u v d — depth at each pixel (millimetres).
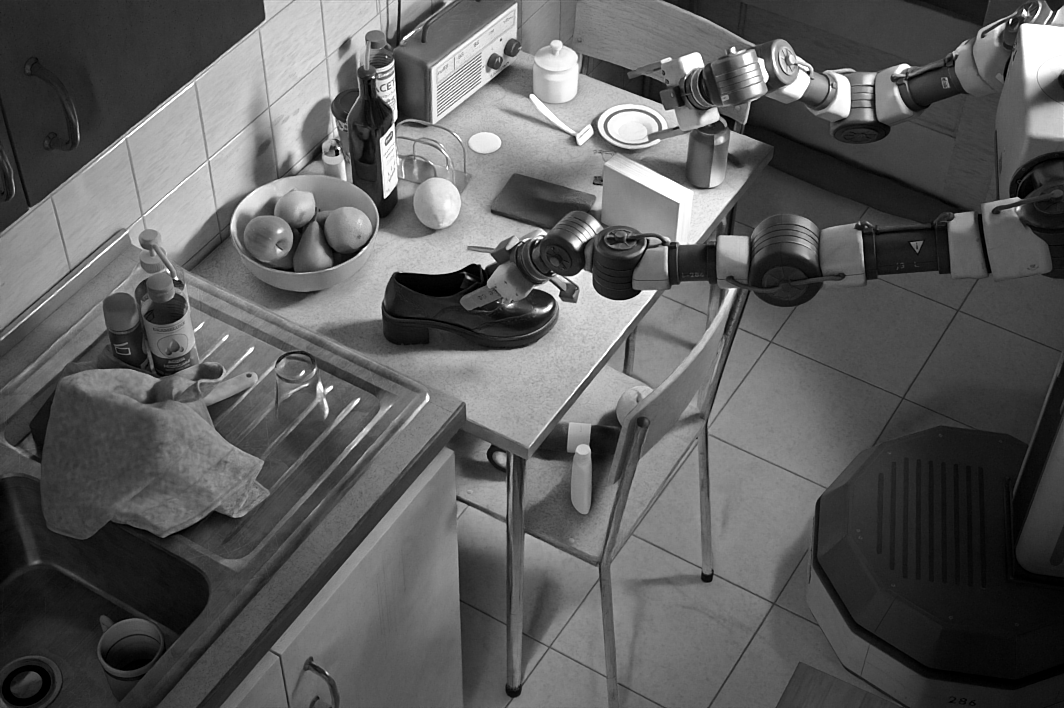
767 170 3983
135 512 2104
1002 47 2462
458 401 2268
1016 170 2214
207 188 2617
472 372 2509
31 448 2211
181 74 1883
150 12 1793
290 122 2749
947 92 2581
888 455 3049
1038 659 2803
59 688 2149
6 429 2228
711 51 3039
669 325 3626
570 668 3028
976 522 2945
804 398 3483
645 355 3564
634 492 2735
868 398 3485
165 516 2106
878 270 2215
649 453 2793
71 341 2337
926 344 3593
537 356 2533
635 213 2670
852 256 2199
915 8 3599
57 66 1699
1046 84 2244
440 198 2679
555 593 3141
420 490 2307
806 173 3910
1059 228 2109
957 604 2825
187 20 1854
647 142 2859
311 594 2078
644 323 3630
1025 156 2193
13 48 1633
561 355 2534
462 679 3010
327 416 2253
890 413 3457
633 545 3219
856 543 2912
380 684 2465
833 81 2650
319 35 2721
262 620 2023
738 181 2814
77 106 1750
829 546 2951
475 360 2526
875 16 3667
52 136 1728
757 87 2507
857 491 2991
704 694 2993
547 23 3447
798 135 3998
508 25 2940
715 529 3247
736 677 3018
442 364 2520
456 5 2866
